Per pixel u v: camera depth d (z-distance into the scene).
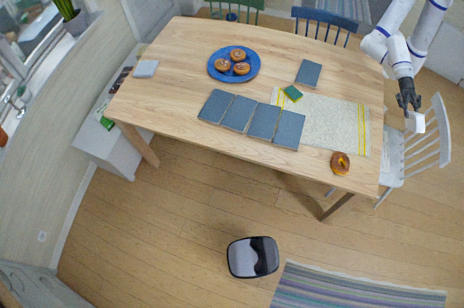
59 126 1.435
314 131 1.109
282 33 1.400
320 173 1.032
